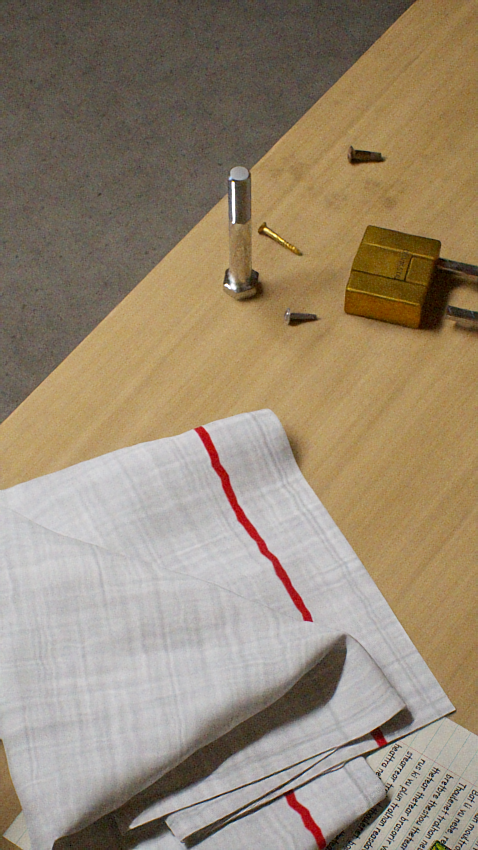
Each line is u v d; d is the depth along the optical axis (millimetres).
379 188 1091
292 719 893
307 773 880
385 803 876
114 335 1033
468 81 1139
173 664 888
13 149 2318
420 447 989
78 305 2179
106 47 2416
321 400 1007
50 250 2226
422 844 864
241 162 2301
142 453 963
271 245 1068
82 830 862
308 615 929
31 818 840
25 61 2404
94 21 2443
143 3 2461
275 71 2388
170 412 1003
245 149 2313
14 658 880
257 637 896
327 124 1120
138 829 862
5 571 904
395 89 1136
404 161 1103
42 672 879
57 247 2228
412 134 1115
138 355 1025
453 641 924
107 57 2406
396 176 1096
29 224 2249
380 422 998
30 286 2195
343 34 2424
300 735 889
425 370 1017
